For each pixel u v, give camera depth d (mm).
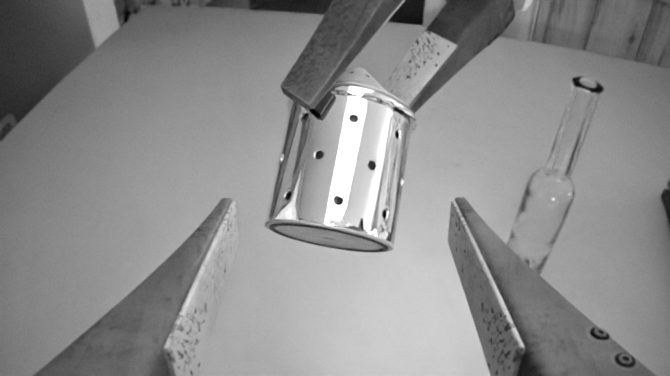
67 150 749
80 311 540
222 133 774
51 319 530
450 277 579
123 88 874
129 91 867
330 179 181
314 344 518
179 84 878
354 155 183
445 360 503
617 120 807
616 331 518
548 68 925
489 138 765
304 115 201
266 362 503
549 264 590
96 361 87
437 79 240
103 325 98
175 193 679
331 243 213
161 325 99
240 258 600
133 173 709
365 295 563
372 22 180
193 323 111
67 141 766
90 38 1502
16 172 713
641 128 793
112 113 819
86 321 531
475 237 134
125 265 590
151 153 741
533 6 1096
